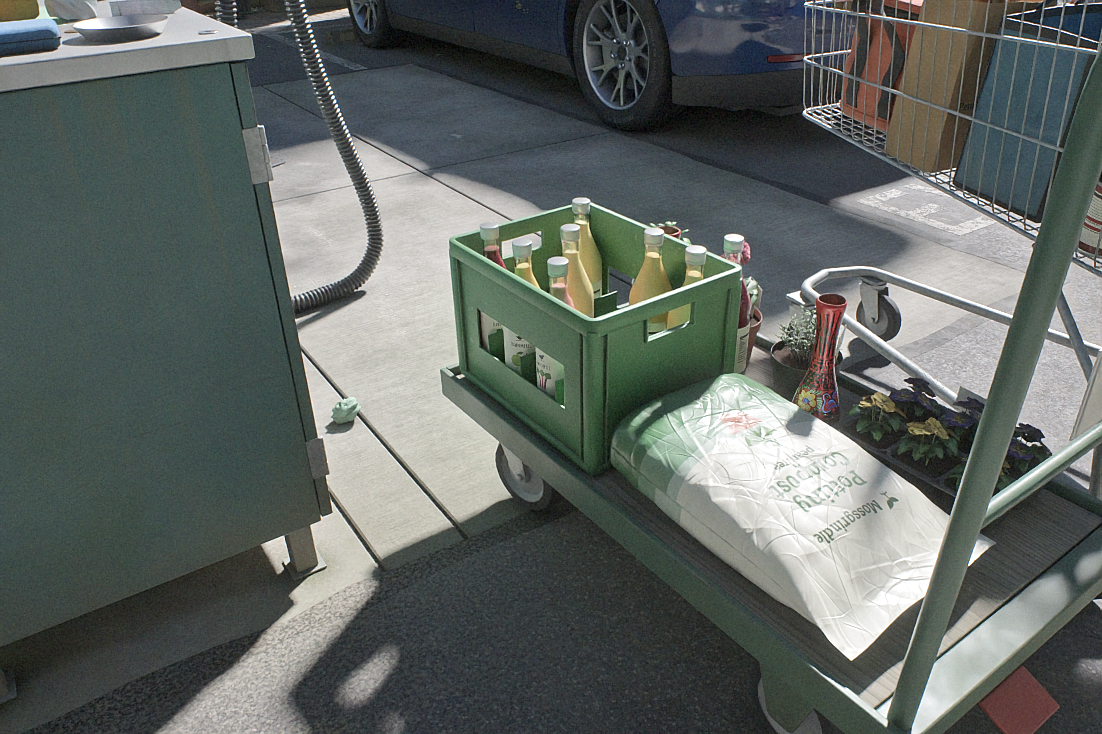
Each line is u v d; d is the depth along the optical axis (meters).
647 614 1.393
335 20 7.290
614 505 1.227
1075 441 0.879
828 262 2.601
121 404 1.187
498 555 1.523
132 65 1.023
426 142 3.877
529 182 3.342
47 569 1.224
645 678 1.283
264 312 1.249
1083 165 0.587
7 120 0.979
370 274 2.492
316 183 3.401
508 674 1.296
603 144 3.776
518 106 4.426
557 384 1.318
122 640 1.373
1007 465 1.160
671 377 1.322
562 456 1.360
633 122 3.845
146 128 1.063
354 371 2.102
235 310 1.224
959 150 1.573
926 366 2.052
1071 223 0.608
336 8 7.973
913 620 1.047
